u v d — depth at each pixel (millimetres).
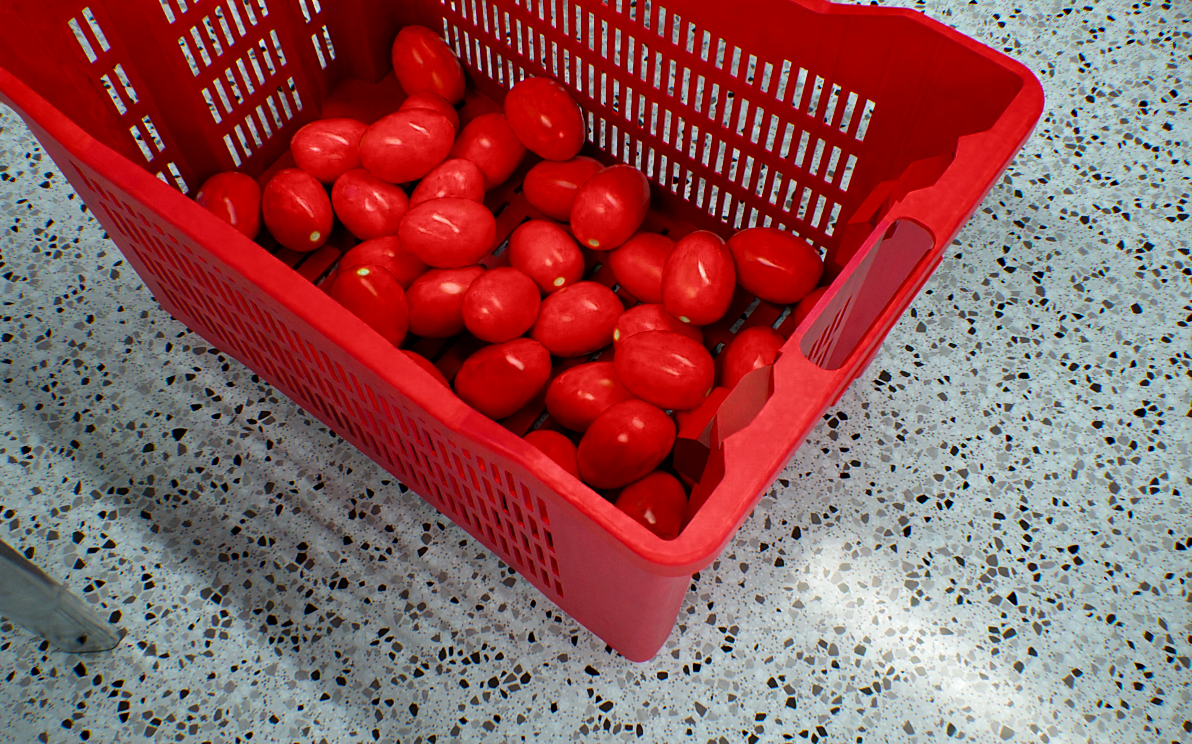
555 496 540
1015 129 621
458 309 852
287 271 612
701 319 815
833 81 722
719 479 553
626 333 828
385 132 867
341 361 685
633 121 877
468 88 992
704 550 520
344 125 917
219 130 885
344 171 918
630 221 856
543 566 736
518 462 542
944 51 657
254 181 910
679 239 925
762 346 829
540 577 770
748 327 852
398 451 769
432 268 914
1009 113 626
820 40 703
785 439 543
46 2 726
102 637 774
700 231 835
